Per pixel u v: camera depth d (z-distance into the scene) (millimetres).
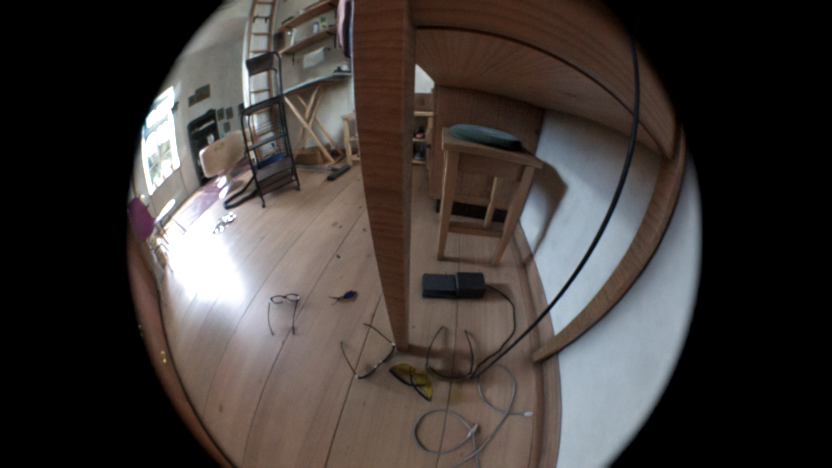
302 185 1334
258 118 1391
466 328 531
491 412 325
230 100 2229
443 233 664
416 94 1158
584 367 231
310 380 375
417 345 493
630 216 181
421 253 782
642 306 115
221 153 1082
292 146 1959
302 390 345
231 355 335
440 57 194
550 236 550
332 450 229
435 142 776
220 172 1198
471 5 62
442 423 318
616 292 176
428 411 343
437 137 760
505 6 54
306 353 436
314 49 1152
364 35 83
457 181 869
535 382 363
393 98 114
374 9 67
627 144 160
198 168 1846
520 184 497
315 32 950
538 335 481
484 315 562
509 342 481
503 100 587
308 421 278
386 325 539
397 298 279
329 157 1643
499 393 364
